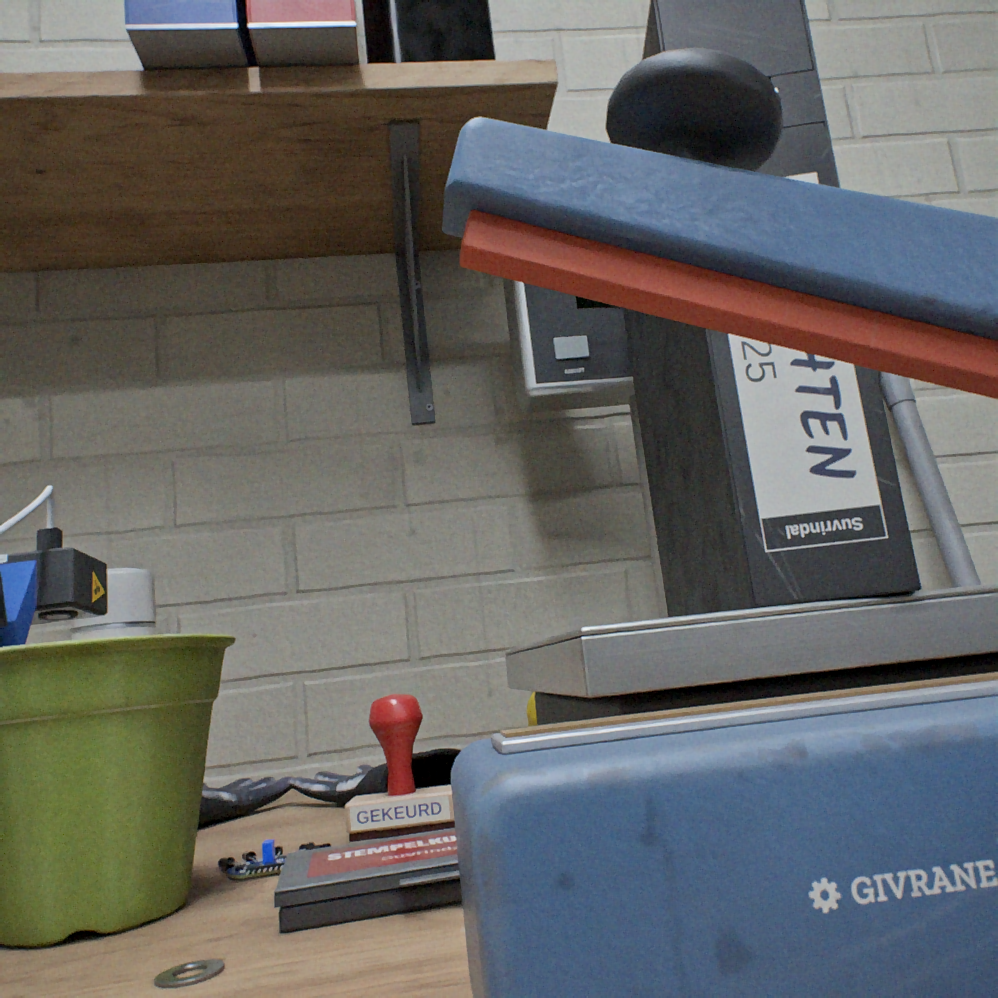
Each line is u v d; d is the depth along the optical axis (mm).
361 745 812
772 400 409
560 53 981
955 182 996
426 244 902
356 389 881
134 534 831
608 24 995
